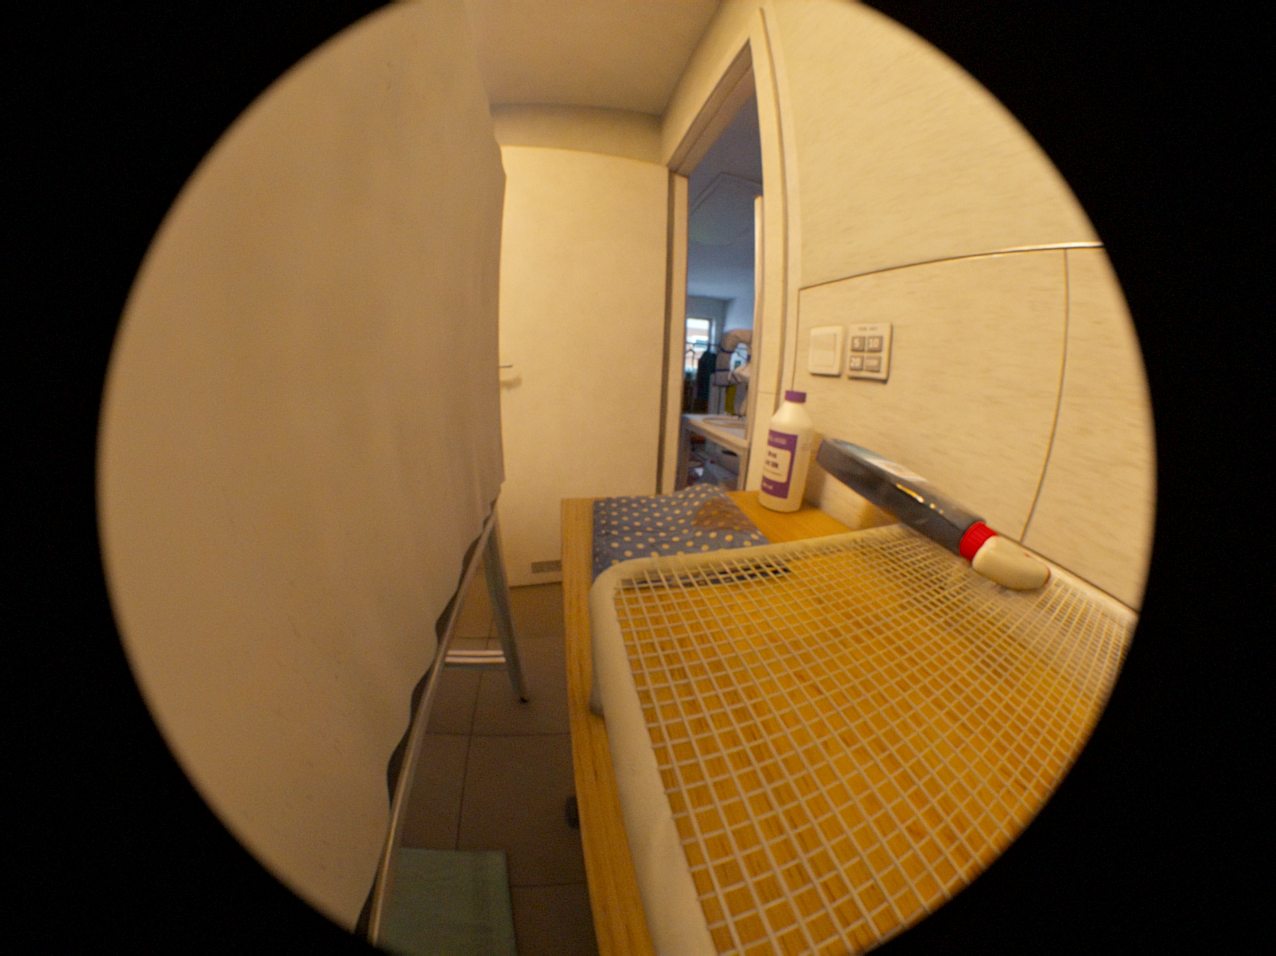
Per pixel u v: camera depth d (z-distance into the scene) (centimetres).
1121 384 8.2
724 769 14.4
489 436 60.5
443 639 35.2
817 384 51.6
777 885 7.6
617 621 15.2
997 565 13.6
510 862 45.2
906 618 24.8
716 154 141.7
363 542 18.4
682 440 180.3
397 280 21.5
